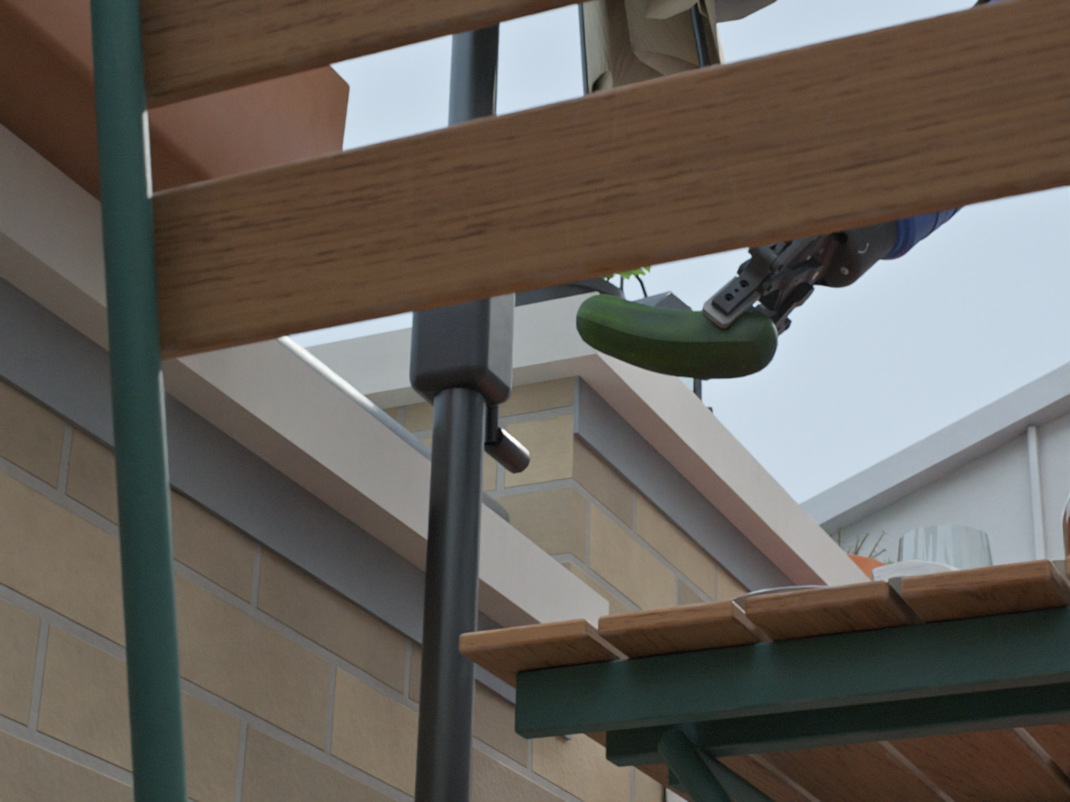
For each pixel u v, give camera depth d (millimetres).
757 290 1516
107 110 791
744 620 1190
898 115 694
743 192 712
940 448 3631
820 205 701
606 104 737
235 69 799
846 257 1566
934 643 1160
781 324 1608
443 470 1621
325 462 1619
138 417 771
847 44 705
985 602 1139
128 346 776
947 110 688
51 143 1345
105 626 1413
